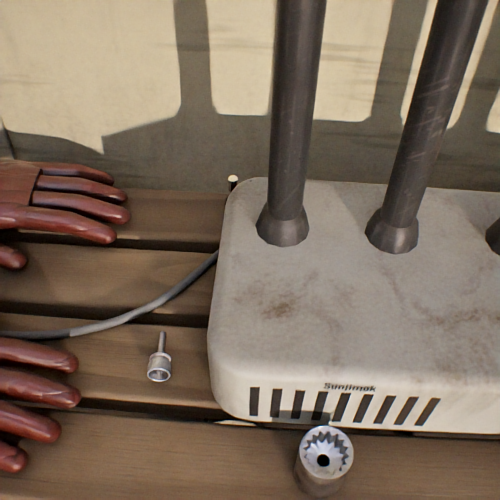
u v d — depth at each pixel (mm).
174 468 357
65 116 534
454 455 365
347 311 342
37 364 378
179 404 391
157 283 460
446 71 272
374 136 527
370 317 339
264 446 368
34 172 490
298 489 349
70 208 477
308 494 346
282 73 284
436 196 413
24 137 558
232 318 337
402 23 436
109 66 487
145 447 366
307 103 297
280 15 262
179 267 472
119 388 395
